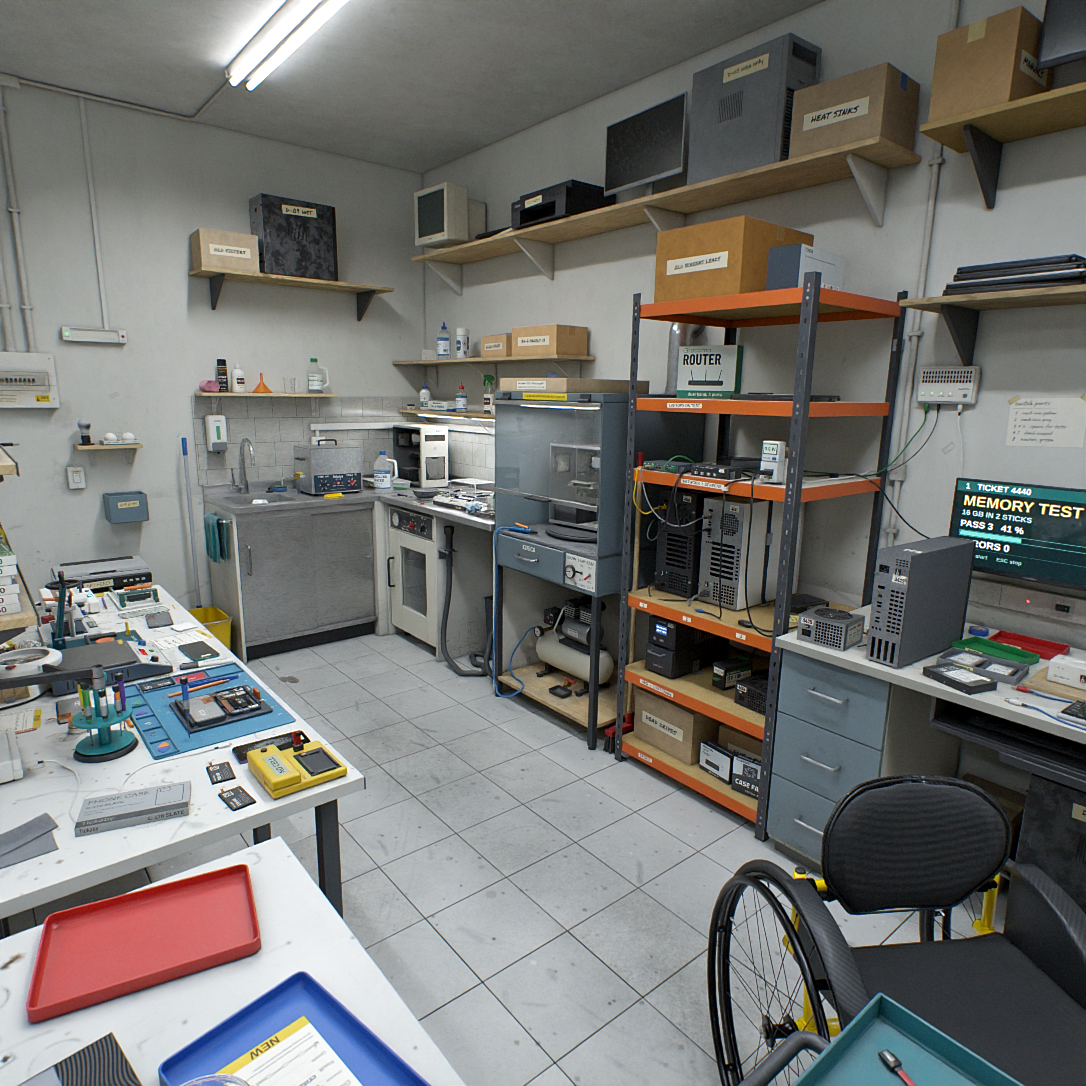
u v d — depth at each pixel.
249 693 1.777
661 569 2.948
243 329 4.274
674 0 2.636
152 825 1.268
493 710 3.533
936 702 1.998
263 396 4.405
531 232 3.622
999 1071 0.794
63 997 0.883
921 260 2.456
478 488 4.729
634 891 2.269
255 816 1.308
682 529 2.652
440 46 3.020
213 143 4.006
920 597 2.046
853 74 2.313
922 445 2.550
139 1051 0.817
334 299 4.587
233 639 4.166
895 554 2.012
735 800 2.606
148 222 3.876
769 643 2.409
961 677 1.931
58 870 1.147
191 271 3.981
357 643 4.427
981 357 2.372
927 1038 0.853
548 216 3.569
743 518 2.623
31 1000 0.865
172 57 3.162
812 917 1.288
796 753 2.330
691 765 2.842
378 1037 0.814
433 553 4.050
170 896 1.060
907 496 2.612
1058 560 2.117
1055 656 1.967
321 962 0.947
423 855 2.427
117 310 3.857
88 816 1.262
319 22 2.683
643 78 3.296
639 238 3.434
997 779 2.494
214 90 3.509
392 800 2.747
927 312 2.483
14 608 1.340
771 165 2.542
